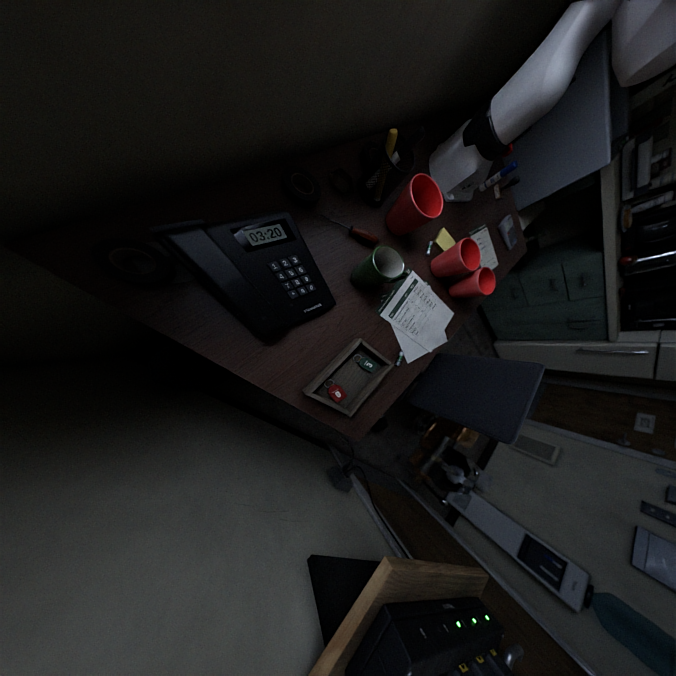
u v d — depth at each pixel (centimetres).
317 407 38.4
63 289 29.0
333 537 48.6
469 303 63.7
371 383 42.1
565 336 164.5
